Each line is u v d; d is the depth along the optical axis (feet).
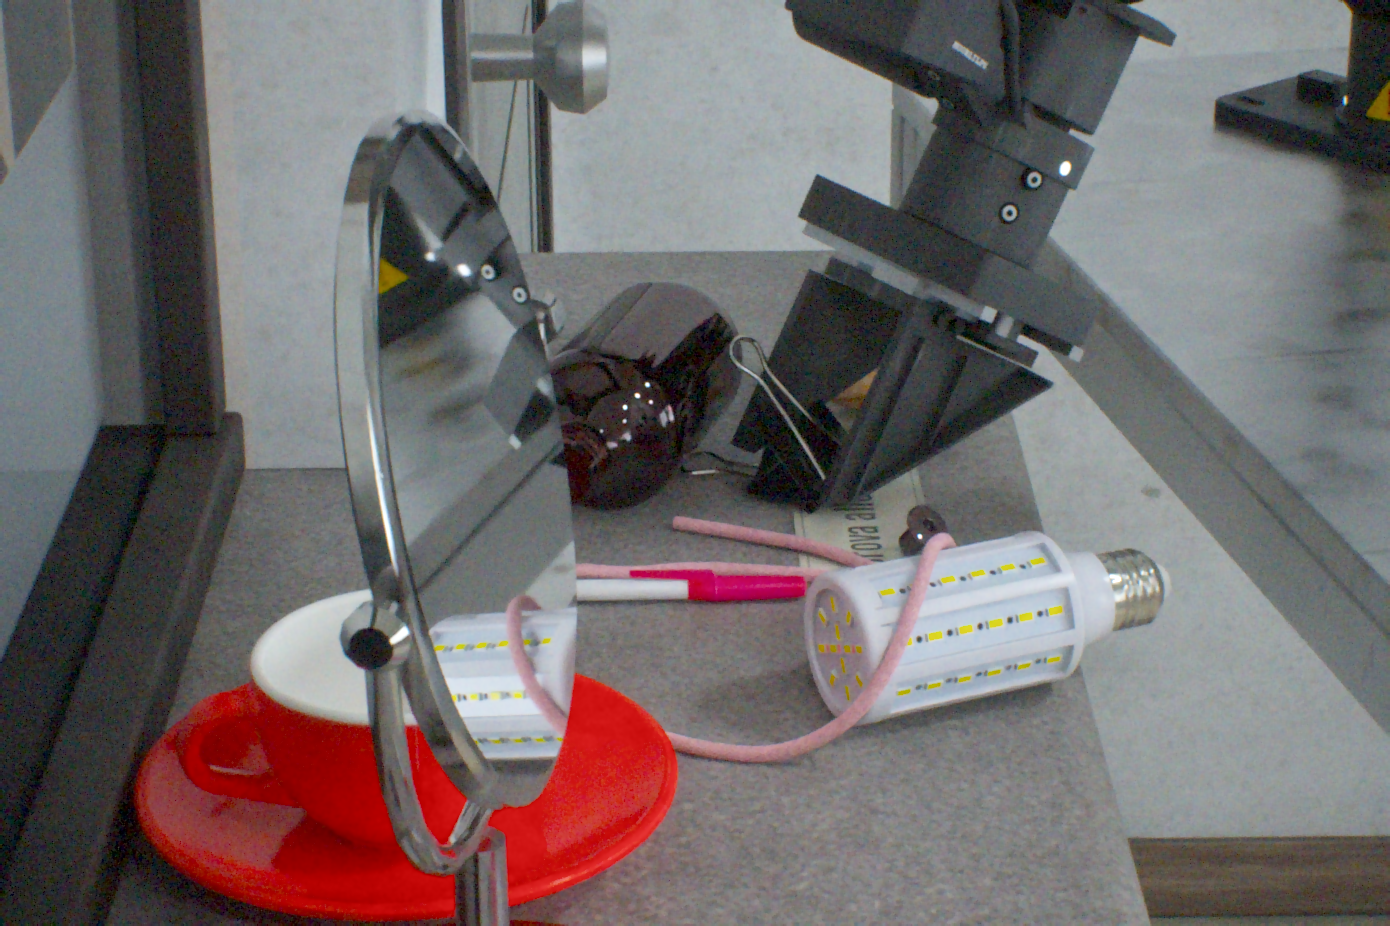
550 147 8.235
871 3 3.701
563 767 3.228
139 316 3.946
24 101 3.746
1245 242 4.573
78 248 3.816
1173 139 5.031
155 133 3.762
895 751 3.327
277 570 3.748
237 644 3.567
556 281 4.668
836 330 4.020
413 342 2.408
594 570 3.681
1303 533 3.733
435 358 2.460
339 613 3.212
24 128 3.758
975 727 3.375
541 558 2.687
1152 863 9.283
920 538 3.729
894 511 3.892
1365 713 9.149
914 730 3.370
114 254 3.915
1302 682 9.109
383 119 2.494
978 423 3.947
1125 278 4.435
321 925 3.014
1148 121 5.121
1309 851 9.273
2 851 3.020
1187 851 9.269
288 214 3.898
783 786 3.259
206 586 3.665
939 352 3.903
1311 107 5.074
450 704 2.368
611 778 3.184
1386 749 9.193
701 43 8.380
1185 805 9.256
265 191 3.887
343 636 2.259
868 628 3.287
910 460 3.917
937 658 3.317
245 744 3.255
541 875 2.980
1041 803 3.223
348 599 3.213
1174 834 9.292
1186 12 8.361
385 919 2.910
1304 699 9.129
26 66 3.730
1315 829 9.291
